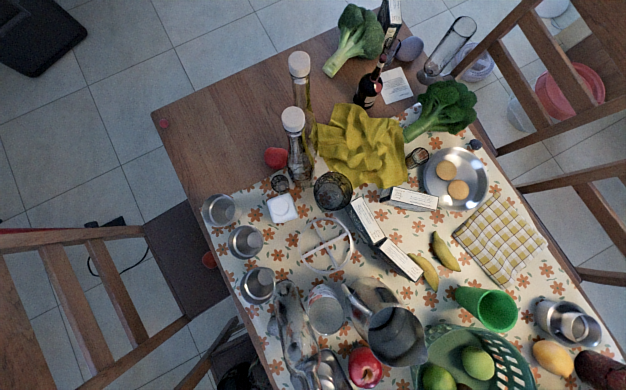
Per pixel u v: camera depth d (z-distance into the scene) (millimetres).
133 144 1403
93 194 1355
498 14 1555
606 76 1333
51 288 1275
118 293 690
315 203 601
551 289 572
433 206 512
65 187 1361
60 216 1335
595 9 590
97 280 1283
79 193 1356
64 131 1413
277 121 635
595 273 841
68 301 573
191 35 1517
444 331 492
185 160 617
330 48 670
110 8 1545
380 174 591
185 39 1513
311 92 649
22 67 1378
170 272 865
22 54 1341
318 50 669
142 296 1272
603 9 578
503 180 613
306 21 1538
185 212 900
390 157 611
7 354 443
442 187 608
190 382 718
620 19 561
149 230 889
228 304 1268
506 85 1476
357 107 611
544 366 509
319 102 644
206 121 634
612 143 1421
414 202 514
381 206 601
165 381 1209
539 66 1498
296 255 581
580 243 1329
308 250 583
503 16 1553
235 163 617
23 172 1373
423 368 542
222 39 1514
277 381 538
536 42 718
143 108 1438
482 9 1560
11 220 1330
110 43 1505
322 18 1542
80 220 1332
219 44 1509
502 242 583
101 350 576
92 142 1403
